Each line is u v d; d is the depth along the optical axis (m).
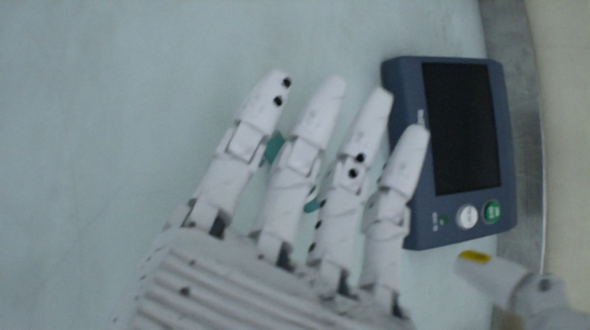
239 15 0.197
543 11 0.337
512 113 0.363
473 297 0.337
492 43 0.381
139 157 0.162
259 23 0.204
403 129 0.248
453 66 0.251
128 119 0.159
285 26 0.215
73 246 0.140
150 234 0.162
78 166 0.144
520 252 0.347
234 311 0.057
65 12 0.141
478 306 0.345
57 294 0.133
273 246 0.101
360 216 0.242
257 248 0.092
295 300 0.068
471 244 0.334
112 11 0.155
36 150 0.133
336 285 0.102
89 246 0.145
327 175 0.137
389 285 0.110
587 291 0.291
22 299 0.123
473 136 0.252
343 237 0.114
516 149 0.359
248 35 0.200
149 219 0.163
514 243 0.354
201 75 0.182
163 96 0.170
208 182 0.105
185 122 0.176
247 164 0.115
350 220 0.120
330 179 0.131
